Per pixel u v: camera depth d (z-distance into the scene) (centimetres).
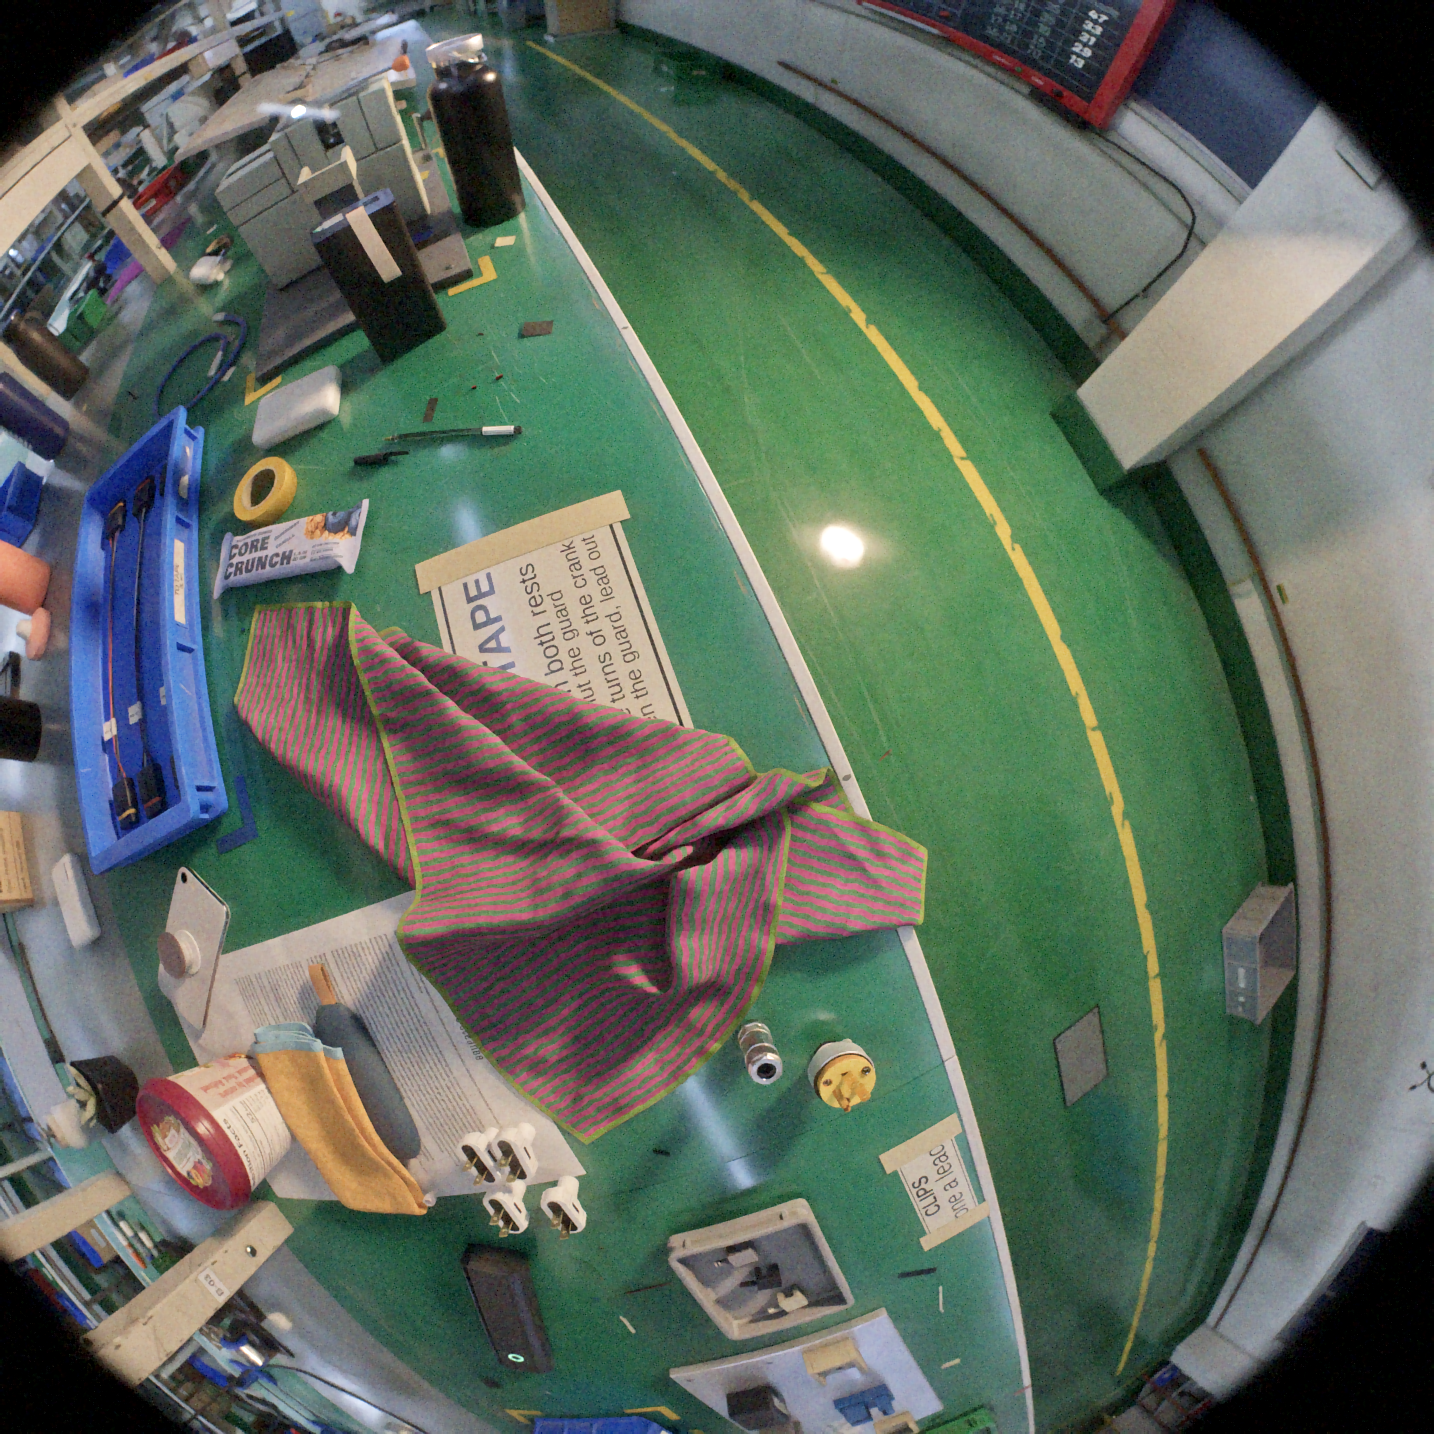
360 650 33.0
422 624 35.1
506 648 34.9
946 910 110.4
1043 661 120.3
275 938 31.0
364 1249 26.2
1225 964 106.7
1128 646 122.3
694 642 35.4
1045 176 91.7
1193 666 122.7
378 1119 27.3
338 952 31.2
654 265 137.1
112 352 41.2
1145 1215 90.3
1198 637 124.4
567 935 32.1
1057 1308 82.5
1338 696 77.2
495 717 33.6
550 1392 22.9
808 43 115.8
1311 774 91.7
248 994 30.0
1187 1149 95.3
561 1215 24.8
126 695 32.5
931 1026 31.9
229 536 34.9
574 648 35.0
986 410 132.2
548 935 32.1
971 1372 22.9
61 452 38.0
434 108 25.5
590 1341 25.4
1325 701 82.7
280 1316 21.4
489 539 36.0
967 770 115.5
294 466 36.9
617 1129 30.1
